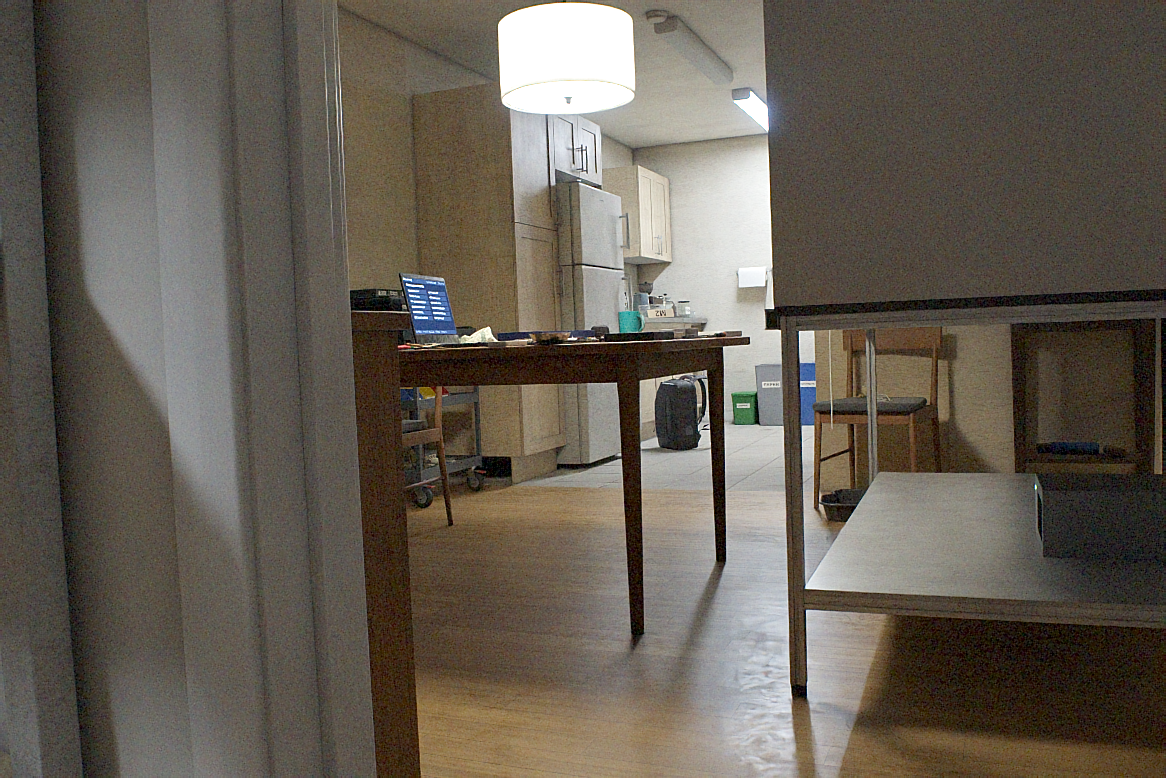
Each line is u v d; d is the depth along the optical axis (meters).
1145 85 1.722
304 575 0.634
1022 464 4.020
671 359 2.796
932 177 1.866
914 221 1.884
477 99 5.250
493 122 5.223
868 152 1.907
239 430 0.590
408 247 5.352
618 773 1.707
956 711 1.912
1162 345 7.251
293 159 0.624
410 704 1.201
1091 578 1.994
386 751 1.149
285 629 0.616
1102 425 4.152
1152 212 1.731
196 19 0.577
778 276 1.987
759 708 1.980
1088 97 1.757
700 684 2.133
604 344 2.432
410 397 4.744
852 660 2.244
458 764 1.769
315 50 0.633
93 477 0.648
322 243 0.638
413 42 5.422
